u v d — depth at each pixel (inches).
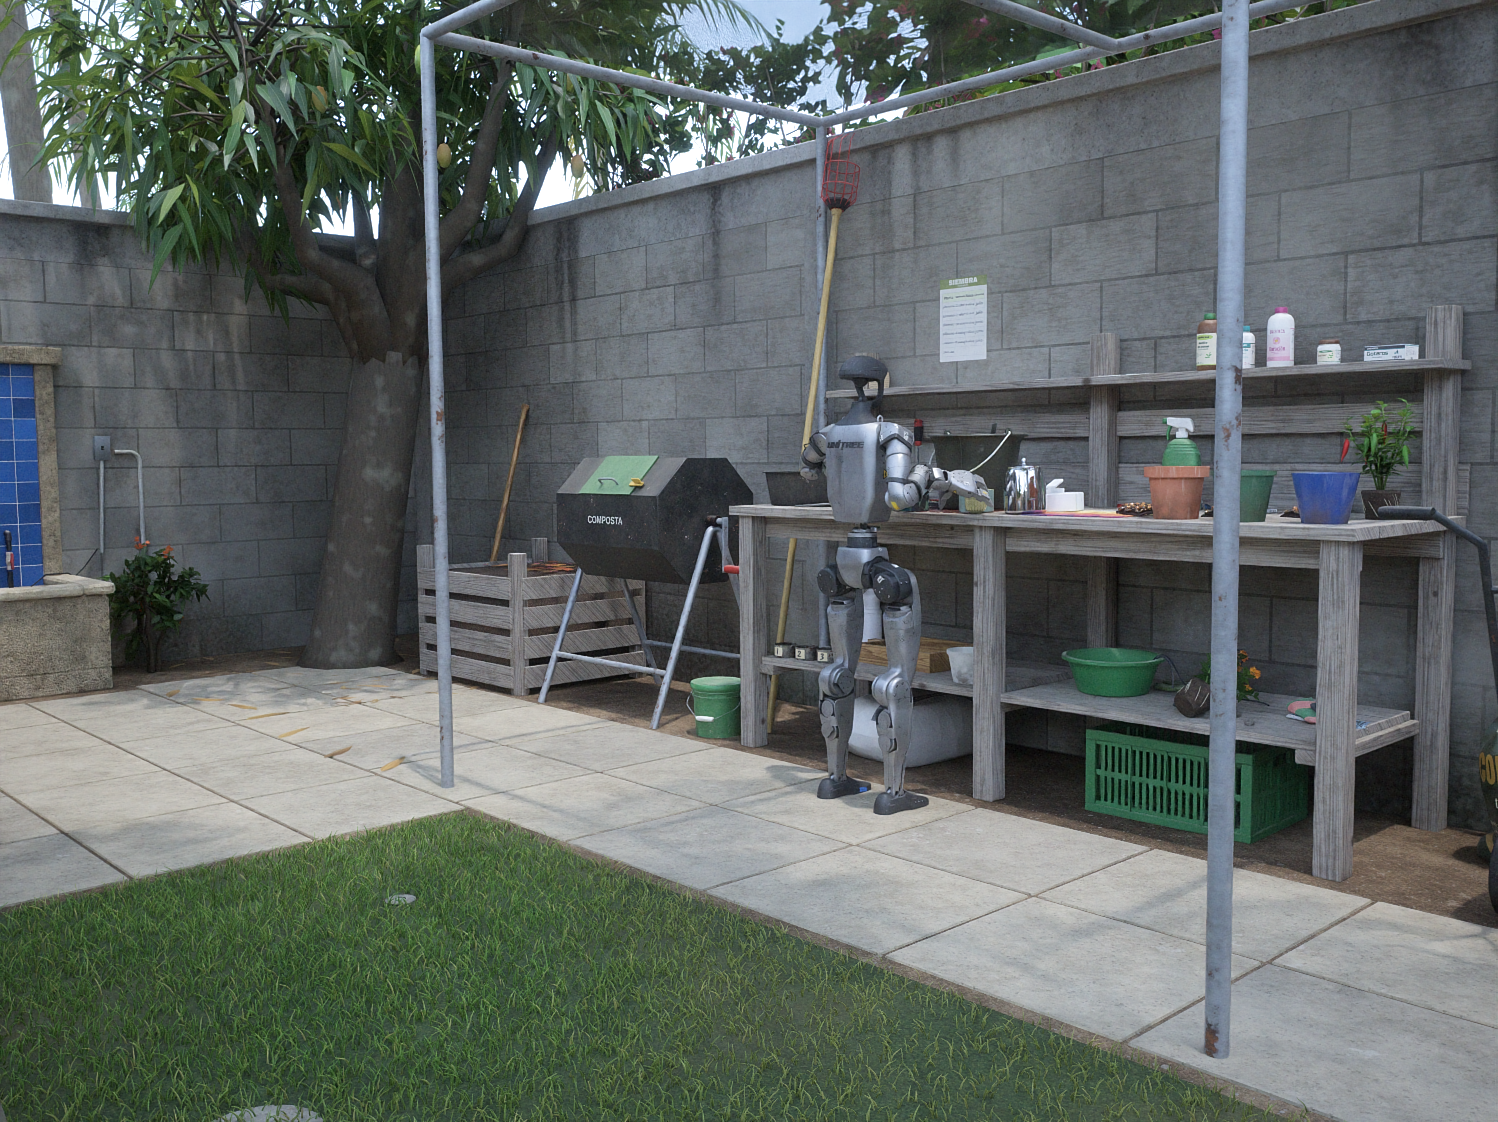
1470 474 142.00
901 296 198.18
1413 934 113.10
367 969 107.81
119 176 204.10
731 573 204.75
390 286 255.27
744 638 187.49
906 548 200.43
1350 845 128.40
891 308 199.75
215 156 211.15
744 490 213.34
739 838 143.20
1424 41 142.72
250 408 281.70
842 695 158.56
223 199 239.34
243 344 280.01
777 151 213.36
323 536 294.11
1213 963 90.26
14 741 195.79
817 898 123.79
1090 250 174.21
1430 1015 97.08
